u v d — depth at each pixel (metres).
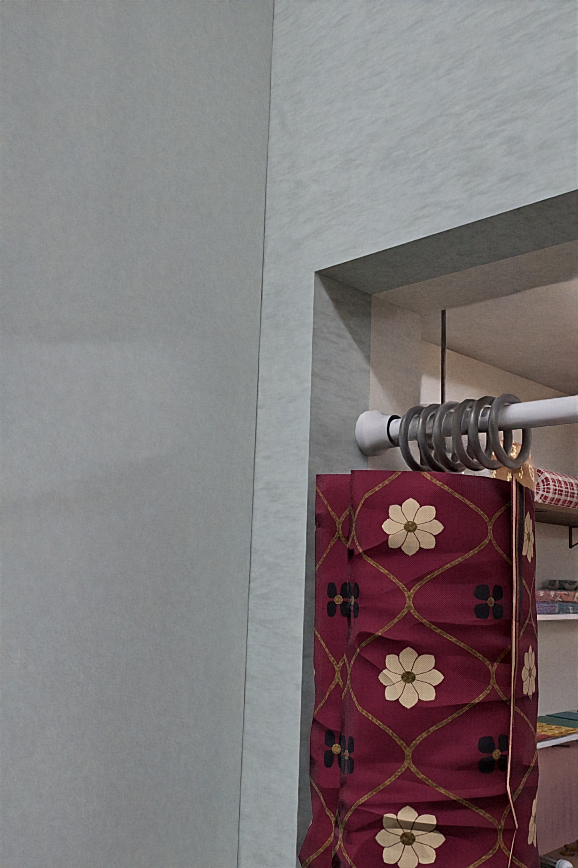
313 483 0.533
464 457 0.503
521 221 0.465
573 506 3.389
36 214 0.466
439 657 0.473
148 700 0.488
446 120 0.492
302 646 0.512
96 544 0.473
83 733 0.456
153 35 0.538
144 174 0.522
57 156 0.479
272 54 0.618
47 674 0.445
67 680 0.453
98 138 0.500
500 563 0.503
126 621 0.483
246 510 0.557
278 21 0.619
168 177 0.536
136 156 0.519
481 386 3.434
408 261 0.530
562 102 0.438
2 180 0.453
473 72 0.482
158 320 0.519
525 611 0.520
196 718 0.512
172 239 0.534
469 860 0.457
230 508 0.547
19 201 0.459
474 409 0.496
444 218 0.482
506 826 0.467
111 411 0.489
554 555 3.741
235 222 0.575
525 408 0.486
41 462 0.454
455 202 0.478
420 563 0.480
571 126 0.432
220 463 0.545
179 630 0.509
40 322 0.461
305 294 0.556
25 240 0.459
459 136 0.483
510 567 0.510
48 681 0.445
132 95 0.521
